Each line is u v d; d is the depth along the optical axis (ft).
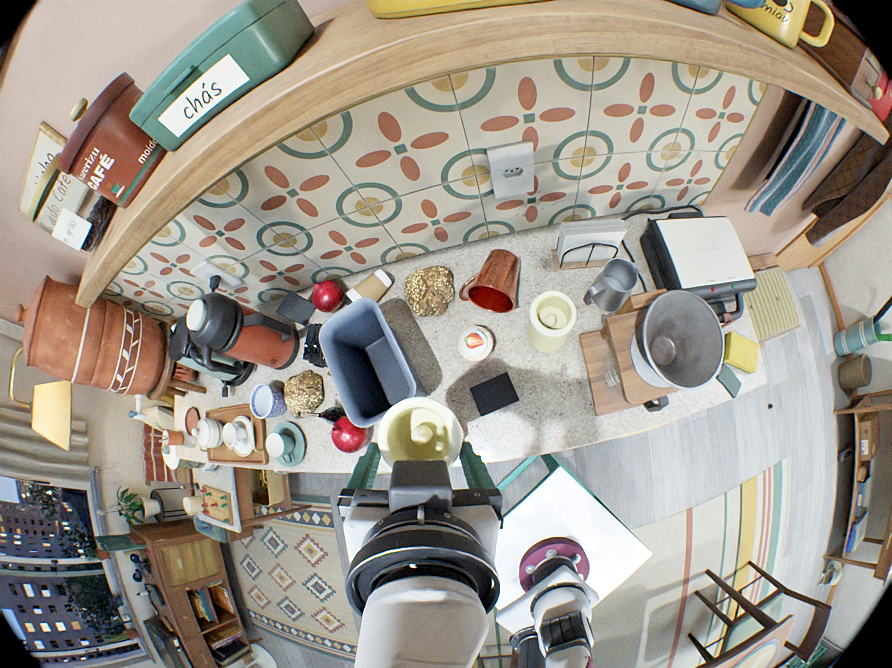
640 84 0.885
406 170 1.449
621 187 1.641
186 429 2.481
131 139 0.387
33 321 0.742
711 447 3.334
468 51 0.315
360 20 0.390
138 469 4.114
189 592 3.511
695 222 1.445
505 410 1.801
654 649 2.277
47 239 0.829
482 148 1.351
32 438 1.568
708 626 2.013
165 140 0.414
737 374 1.382
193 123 0.410
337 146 1.219
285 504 4.424
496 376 1.748
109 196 0.445
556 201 1.793
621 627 2.755
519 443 1.721
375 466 0.775
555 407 1.723
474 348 1.762
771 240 2.244
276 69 0.368
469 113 1.138
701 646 1.612
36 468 1.459
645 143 1.249
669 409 1.501
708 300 1.481
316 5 0.564
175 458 2.710
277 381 2.318
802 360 2.899
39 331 0.807
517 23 0.265
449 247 2.221
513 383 1.834
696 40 0.203
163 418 3.660
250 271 2.065
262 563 4.725
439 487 0.444
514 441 1.733
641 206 1.828
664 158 1.338
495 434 1.775
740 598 1.445
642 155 1.344
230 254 1.809
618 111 1.070
